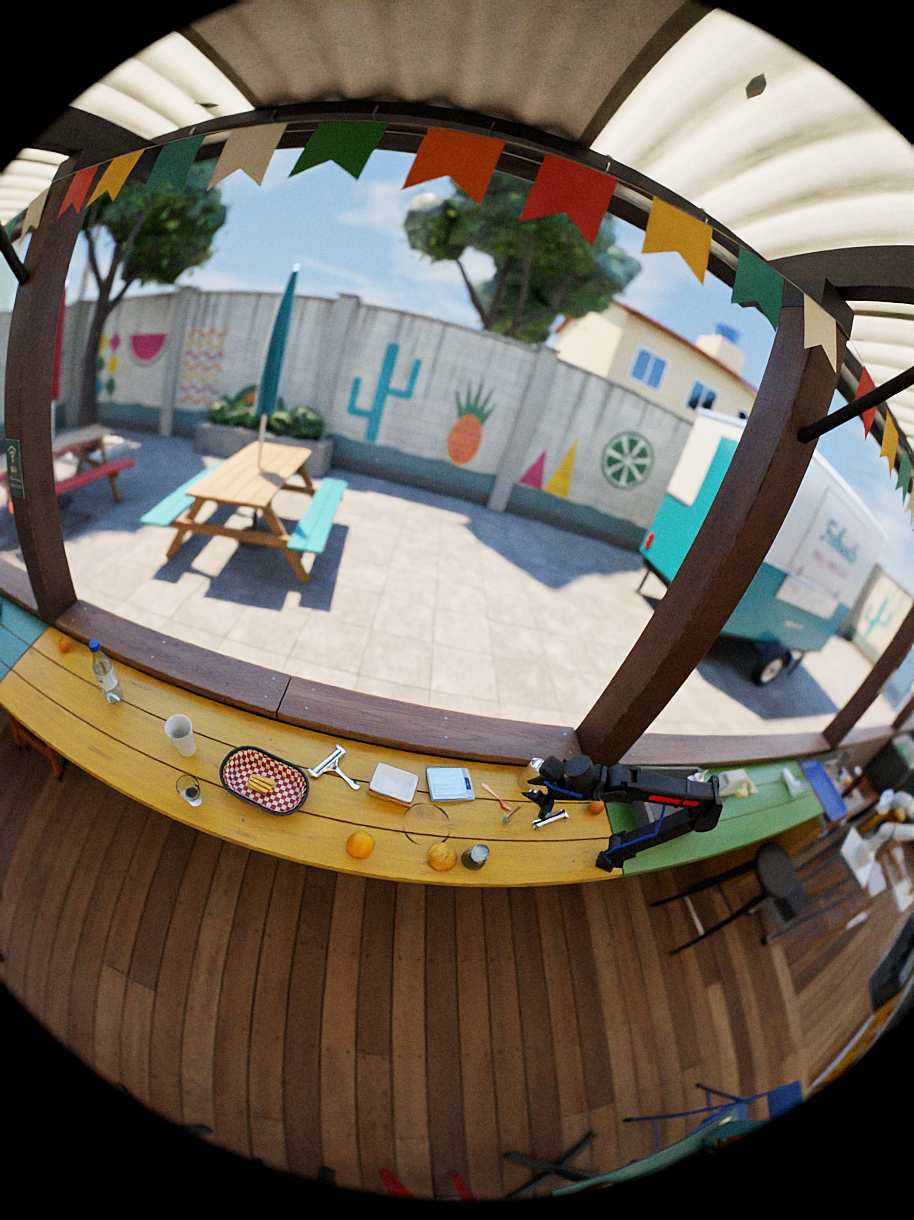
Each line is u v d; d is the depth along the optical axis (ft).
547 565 16.496
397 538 14.352
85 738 1.962
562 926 4.285
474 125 1.607
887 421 1.713
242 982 2.263
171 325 13.750
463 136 1.037
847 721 4.627
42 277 0.880
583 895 4.845
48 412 1.792
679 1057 1.709
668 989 3.092
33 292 0.880
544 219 13.955
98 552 7.699
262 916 3.272
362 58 0.744
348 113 1.411
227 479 8.714
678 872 5.368
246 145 0.871
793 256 1.607
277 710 3.099
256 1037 1.580
